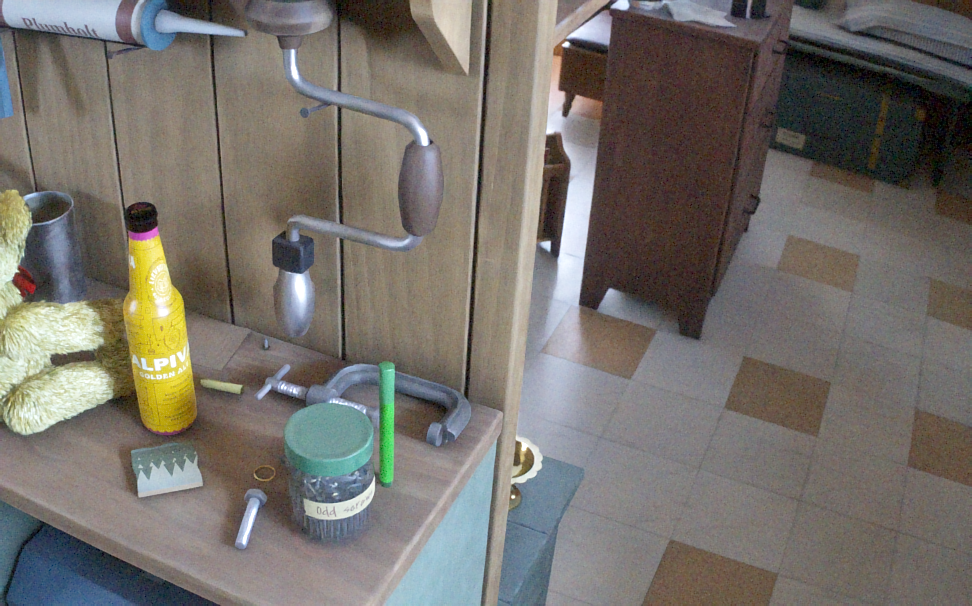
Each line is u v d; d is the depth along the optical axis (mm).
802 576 1996
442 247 964
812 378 2507
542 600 1700
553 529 1480
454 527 1007
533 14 798
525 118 854
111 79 1026
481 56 840
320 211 1003
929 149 3672
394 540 892
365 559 874
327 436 844
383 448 913
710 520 2119
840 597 1951
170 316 908
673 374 2502
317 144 960
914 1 3585
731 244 2590
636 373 2501
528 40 813
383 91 898
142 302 898
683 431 2338
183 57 971
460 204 929
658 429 2341
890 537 2079
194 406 988
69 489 923
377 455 976
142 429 992
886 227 3145
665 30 2209
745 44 2132
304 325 1013
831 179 3387
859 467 2253
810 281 2862
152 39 911
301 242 964
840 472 2239
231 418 1009
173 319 912
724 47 2170
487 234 934
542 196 2857
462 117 879
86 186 1127
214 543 881
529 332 2617
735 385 2476
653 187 2439
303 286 988
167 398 954
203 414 1013
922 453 2293
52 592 1191
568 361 2529
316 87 867
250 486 937
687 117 2302
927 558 2029
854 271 2919
